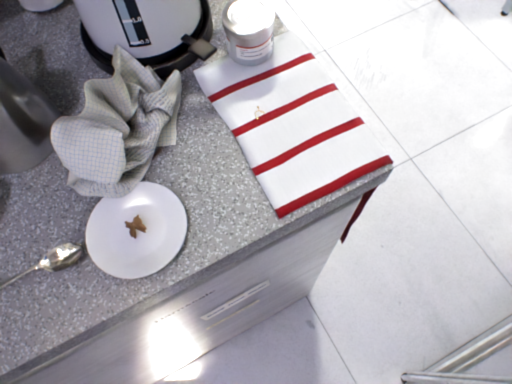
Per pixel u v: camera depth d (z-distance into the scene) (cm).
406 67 164.7
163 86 47.3
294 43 54.5
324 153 47.6
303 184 46.2
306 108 50.3
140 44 48.5
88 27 49.0
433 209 139.6
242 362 121.6
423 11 176.8
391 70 164.3
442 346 121.8
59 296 42.0
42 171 48.1
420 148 149.4
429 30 172.4
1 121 41.6
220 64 53.5
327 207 47.0
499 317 124.7
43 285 42.5
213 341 103.2
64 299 41.9
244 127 49.4
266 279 66.5
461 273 130.5
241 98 51.1
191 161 48.0
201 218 45.1
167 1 45.9
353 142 48.0
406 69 164.3
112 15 45.1
